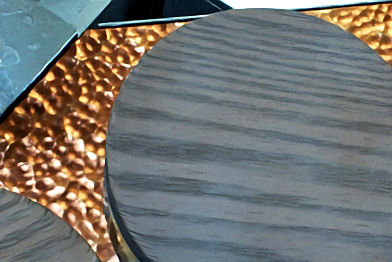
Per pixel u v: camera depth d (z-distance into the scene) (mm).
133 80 333
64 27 448
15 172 419
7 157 420
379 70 359
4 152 421
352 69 356
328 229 332
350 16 489
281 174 334
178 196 322
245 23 351
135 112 329
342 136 345
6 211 307
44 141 427
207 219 322
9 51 437
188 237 318
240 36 349
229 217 324
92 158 429
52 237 307
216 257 318
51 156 425
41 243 306
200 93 337
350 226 334
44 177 421
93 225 419
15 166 420
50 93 435
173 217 319
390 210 340
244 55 347
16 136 424
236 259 320
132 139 325
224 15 350
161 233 316
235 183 329
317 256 327
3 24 441
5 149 421
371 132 349
